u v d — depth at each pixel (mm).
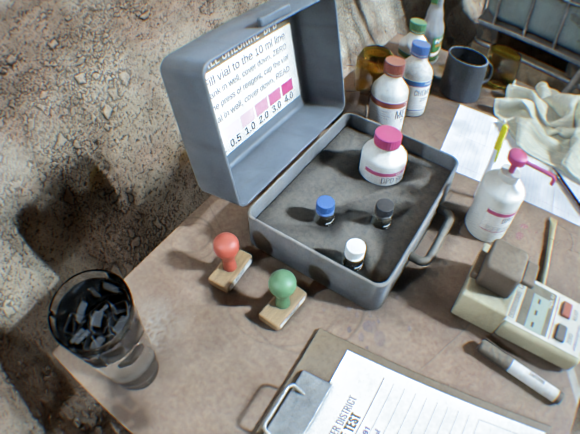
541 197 650
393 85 658
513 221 617
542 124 770
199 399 447
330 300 533
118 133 1065
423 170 631
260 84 599
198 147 502
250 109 600
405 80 728
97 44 963
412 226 561
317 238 548
